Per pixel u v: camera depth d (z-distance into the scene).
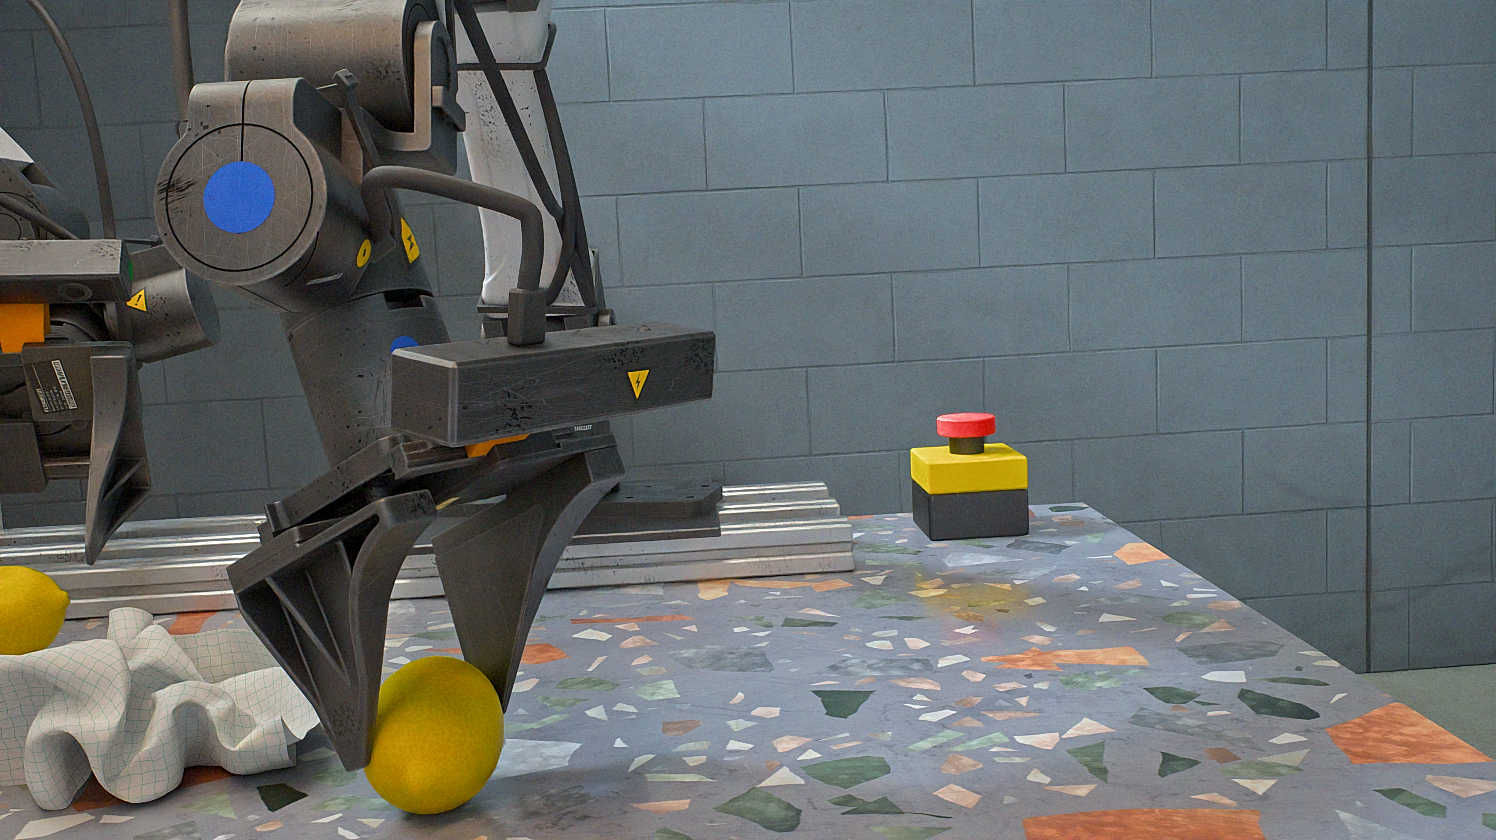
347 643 0.519
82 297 0.846
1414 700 3.246
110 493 0.860
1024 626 0.763
